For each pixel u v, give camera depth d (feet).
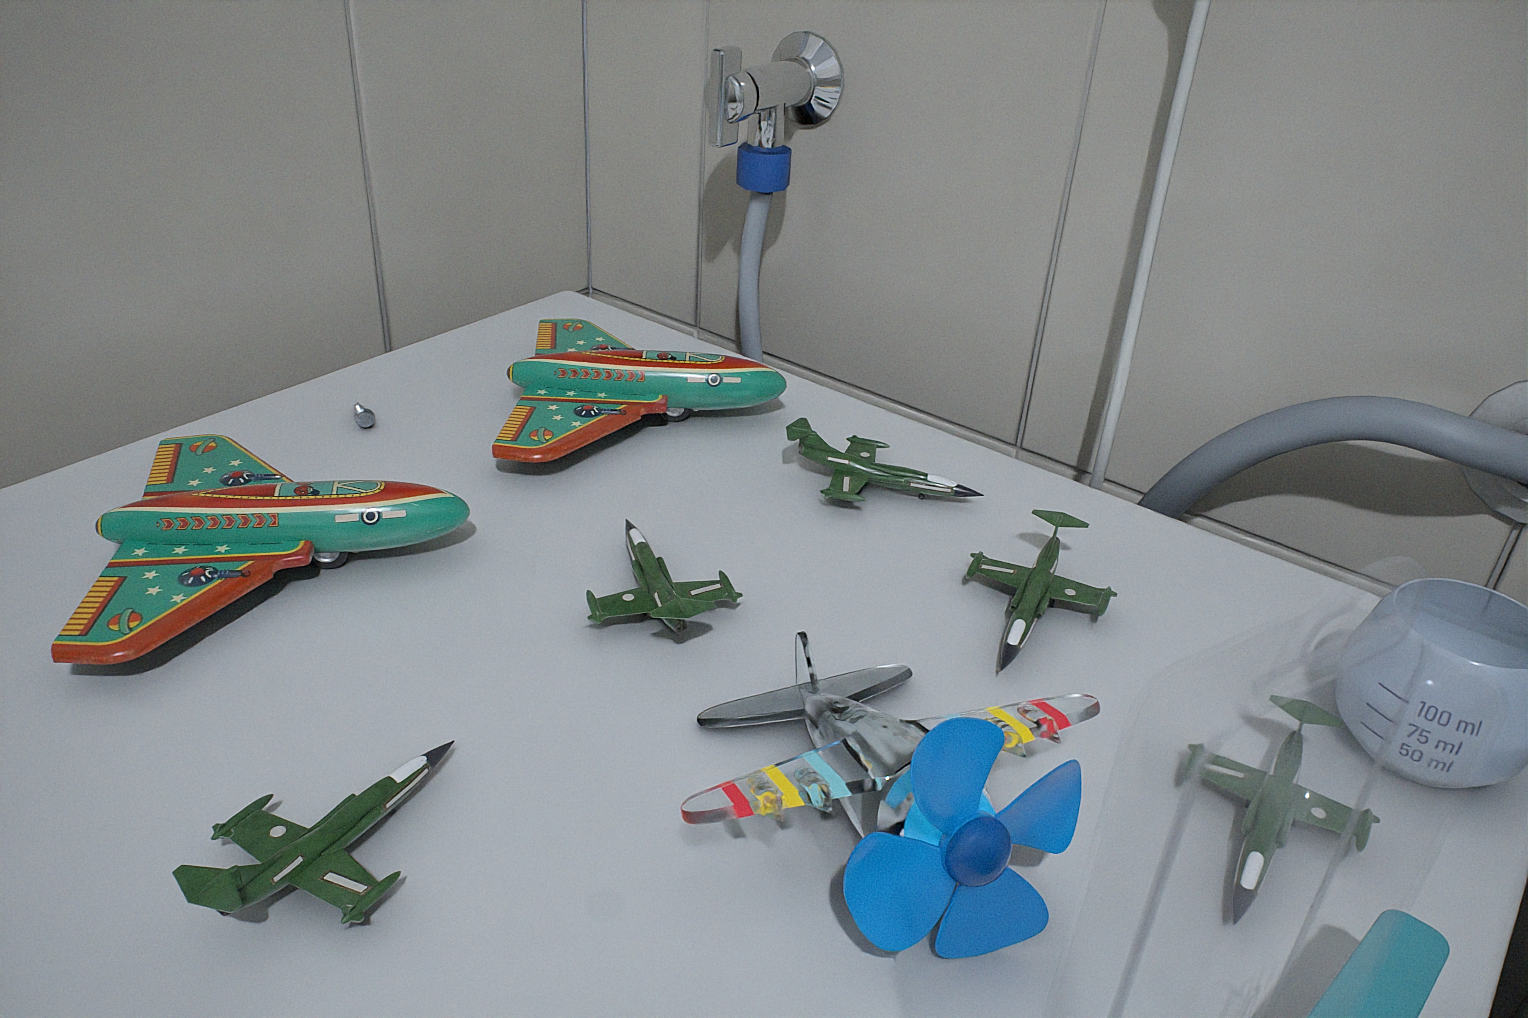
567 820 1.281
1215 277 1.970
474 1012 1.078
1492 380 1.775
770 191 2.276
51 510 1.734
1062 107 2.019
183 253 2.072
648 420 2.081
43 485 1.790
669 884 1.215
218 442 1.805
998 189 2.150
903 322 2.389
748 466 1.962
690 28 2.436
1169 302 2.034
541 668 1.494
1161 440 2.142
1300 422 1.812
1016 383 2.283
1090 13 1.930
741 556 1.734
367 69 2.225
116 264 1.987
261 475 1.721
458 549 1.708
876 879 1.089
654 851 1.251
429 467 1.901
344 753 1.347
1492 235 1.704
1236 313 1.971
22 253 1.864
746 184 2.274
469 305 2.634
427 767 1.289
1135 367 2.119
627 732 1.403
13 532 1.681
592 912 1.180
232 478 1.708
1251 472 2.061
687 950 1.148
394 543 1.633
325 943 1.131
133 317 2.042
